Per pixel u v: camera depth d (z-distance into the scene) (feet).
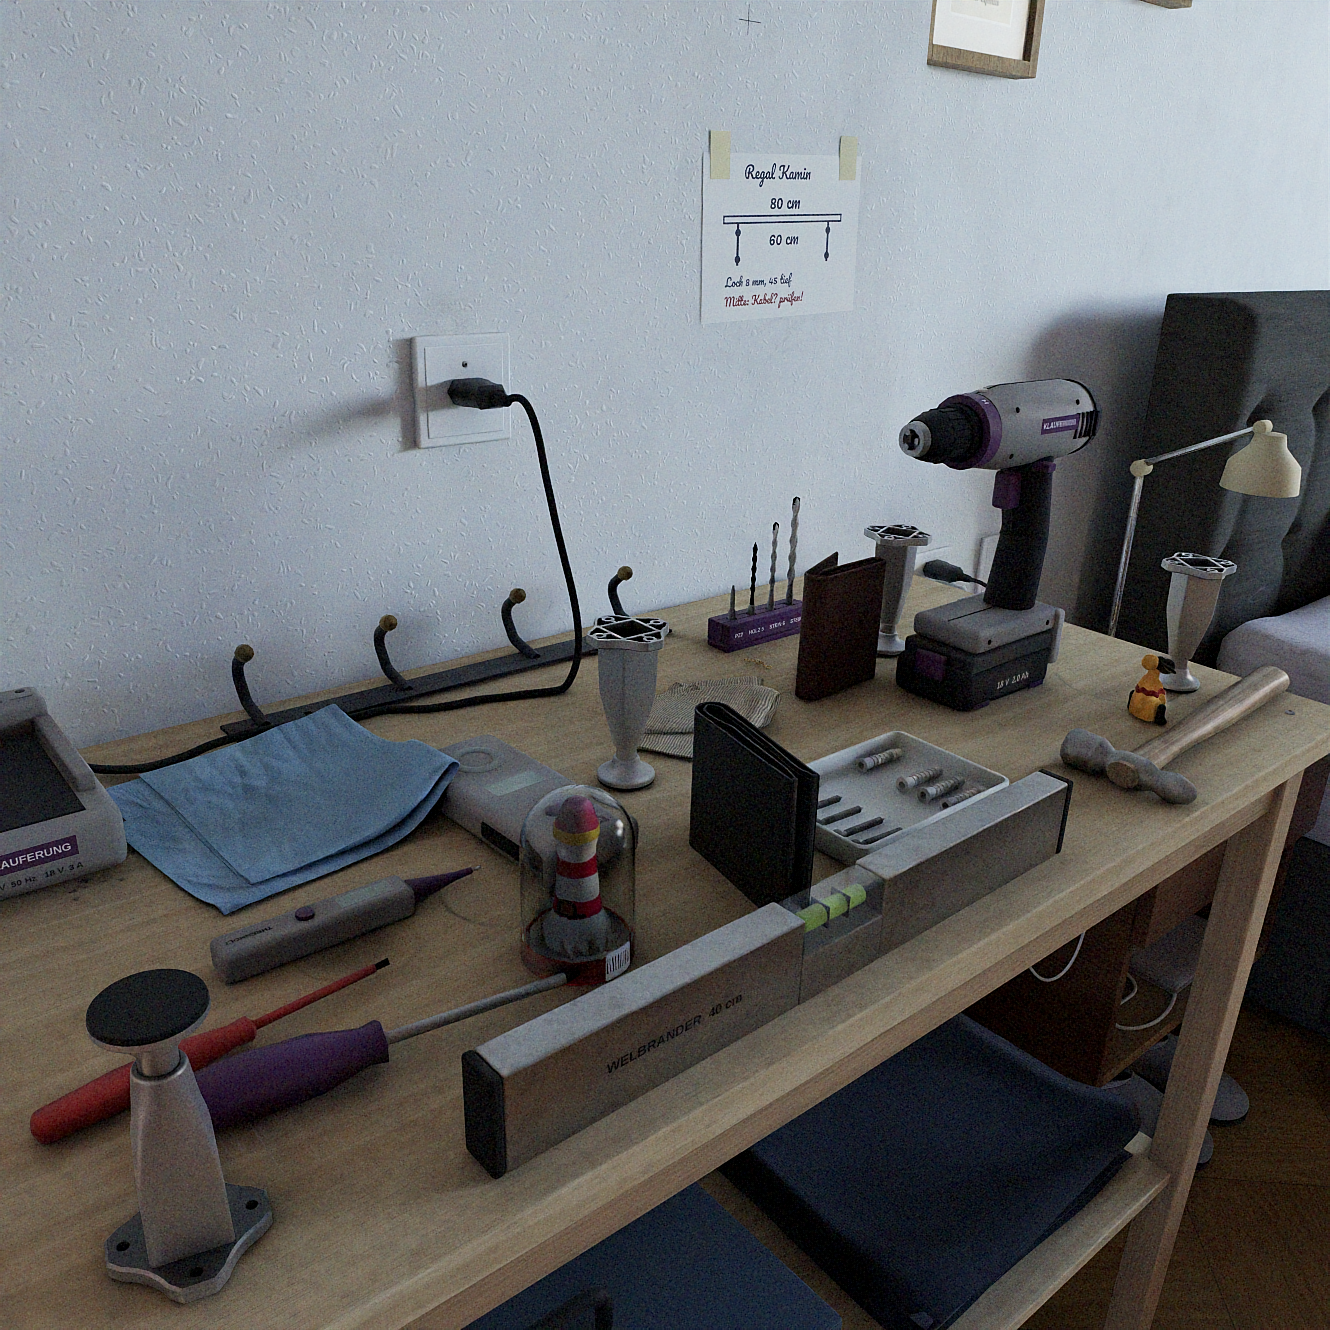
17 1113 1.569
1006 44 4.219
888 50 3.662
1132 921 4.211
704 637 3.428
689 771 2.607
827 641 2.954
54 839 2.029
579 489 3.415
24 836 1.999
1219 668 5.631
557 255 3.122
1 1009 1.770
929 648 3.009
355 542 3.001
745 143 3.412
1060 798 2.240
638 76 3.110
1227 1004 3.286
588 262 3.192
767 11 3.315
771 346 3.733
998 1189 3.294
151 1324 1.279
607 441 3.426
